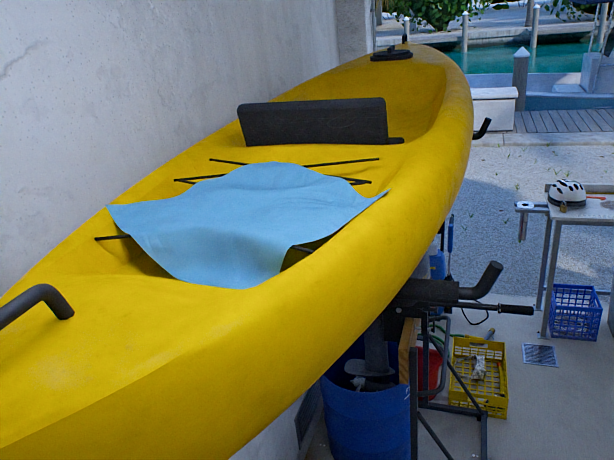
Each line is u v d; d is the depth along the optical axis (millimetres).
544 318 3068
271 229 672
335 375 2552
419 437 2534
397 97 1867
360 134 1065
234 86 1586
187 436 424
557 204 2840
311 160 1001
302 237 651
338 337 573
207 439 443
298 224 687
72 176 958
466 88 1521
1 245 817
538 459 2340
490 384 2814
